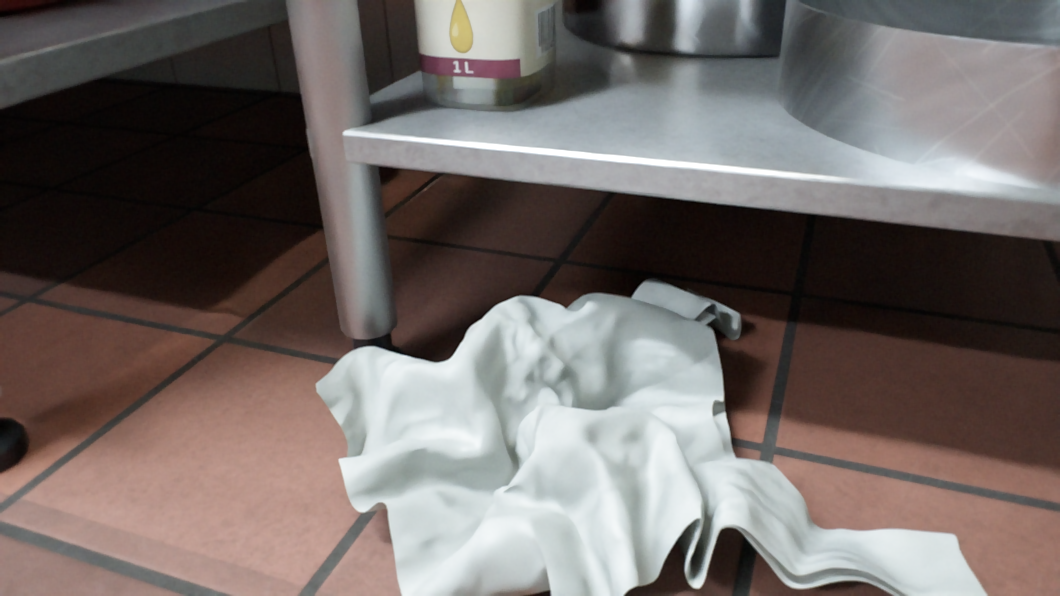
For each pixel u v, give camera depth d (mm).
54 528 441
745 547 417
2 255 750
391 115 485
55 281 701
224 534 434
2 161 988
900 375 546
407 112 490
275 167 944
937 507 438
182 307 655
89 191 890
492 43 461
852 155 403
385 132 456
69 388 558
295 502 454
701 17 578
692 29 584
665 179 406
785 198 389
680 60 589
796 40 450
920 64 371
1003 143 359
